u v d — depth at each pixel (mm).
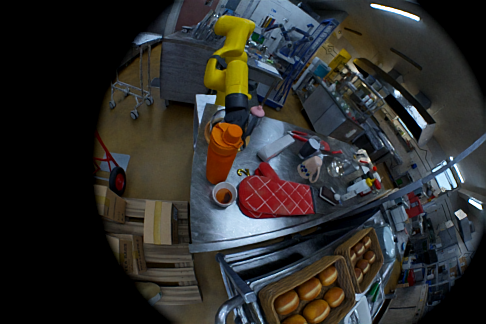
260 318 188
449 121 2109
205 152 410
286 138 665
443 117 2361
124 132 661
